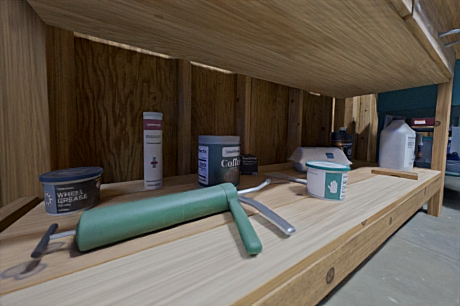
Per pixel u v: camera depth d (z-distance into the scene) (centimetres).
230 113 90.5
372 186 54.7
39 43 41.0
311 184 45.1
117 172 64.6
